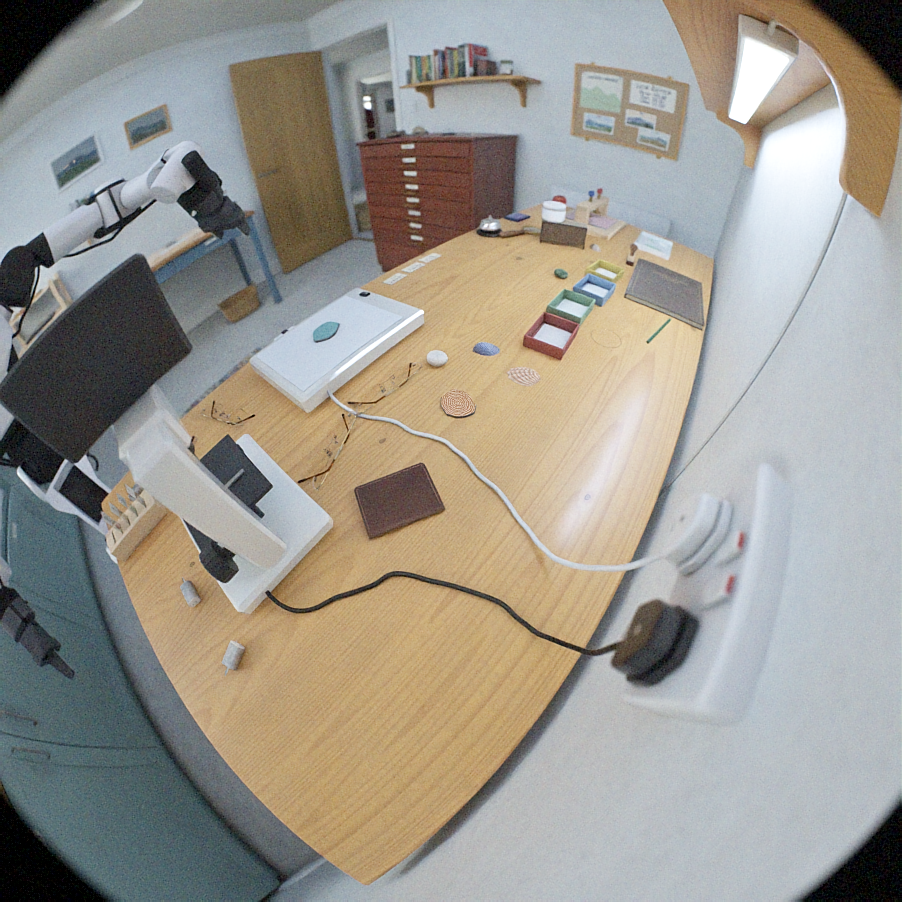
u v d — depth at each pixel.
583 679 0.305
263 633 0.333
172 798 0.404
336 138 2.126
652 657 0.127
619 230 1.027
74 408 0.158
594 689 0.258
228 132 1.471
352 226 2.896
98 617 0.818
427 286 0.761
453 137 1.274
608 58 0.806
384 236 2.101
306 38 1.226
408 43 1.156
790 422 0.169
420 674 0.313
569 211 1.109
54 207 0.715
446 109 1.506
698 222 1.222
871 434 0.076
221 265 2.159
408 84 1.331
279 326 2.056
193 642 0.316
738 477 0.230
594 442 0.480
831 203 0.120
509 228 1.007
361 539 0.407
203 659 0.304
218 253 2.076
